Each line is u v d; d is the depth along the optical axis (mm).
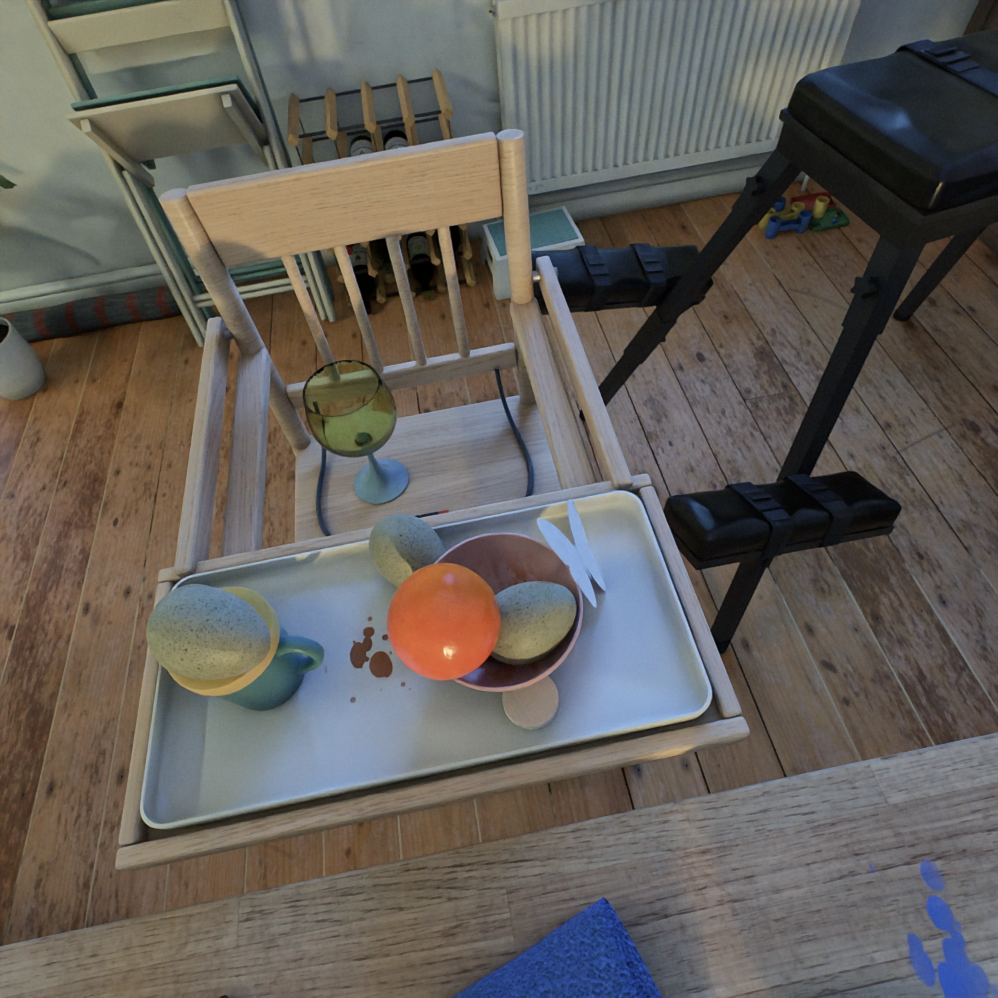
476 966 384
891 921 380
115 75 1519
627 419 1586
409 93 1571
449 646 376
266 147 1553
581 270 1115
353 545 535
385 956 391
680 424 1563
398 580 492
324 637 510
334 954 393
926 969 366
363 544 536
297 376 1774
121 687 1296
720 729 436
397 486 817
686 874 402
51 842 1141
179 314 1966
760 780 1103
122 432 1707
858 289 794
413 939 394
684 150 1854
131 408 1757
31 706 1290
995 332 1649
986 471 1416
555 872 408
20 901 1092
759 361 1660
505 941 390
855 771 427
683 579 501
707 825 416
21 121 1562
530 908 398
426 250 1937
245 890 1074
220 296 673
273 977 389
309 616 521
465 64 1639
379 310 1906
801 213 1921
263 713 479
